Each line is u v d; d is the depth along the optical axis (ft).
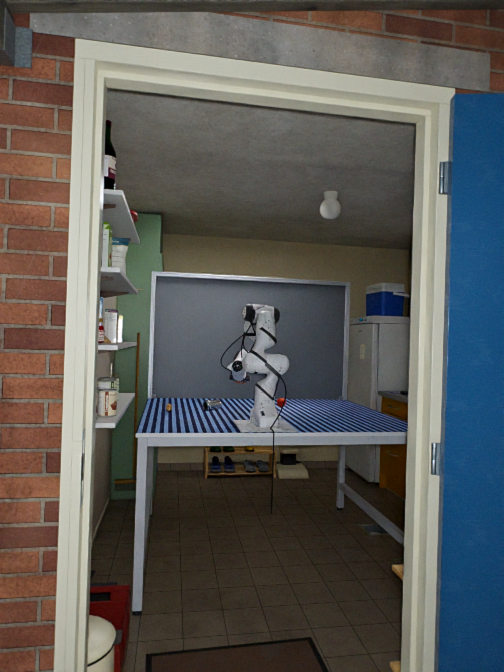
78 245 3.886
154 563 9.050
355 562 9.348
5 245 3.791
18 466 3.804
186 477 14.648
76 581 3.878
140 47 3.974
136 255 12.593
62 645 3.858
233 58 4.103
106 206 6.259
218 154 8.572
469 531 4.194
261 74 4.149
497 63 4.541
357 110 4.518
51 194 3.851
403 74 4.366
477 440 4.197
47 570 3.840
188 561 9.173
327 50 4.242
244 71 4.124
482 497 4.188
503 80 4.551
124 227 7.616
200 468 15.458
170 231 14.989
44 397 3.839
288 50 4.181
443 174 4.387
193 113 7.030
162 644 6.680
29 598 3.816
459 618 4.194
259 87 4.262
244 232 14.804
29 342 3.821
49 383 3.846
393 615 7.568
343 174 9.398
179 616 7.361
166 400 11.180
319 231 14.353
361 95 4.345
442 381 4.327
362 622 7.353
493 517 4.179
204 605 7.684
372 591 8.278
